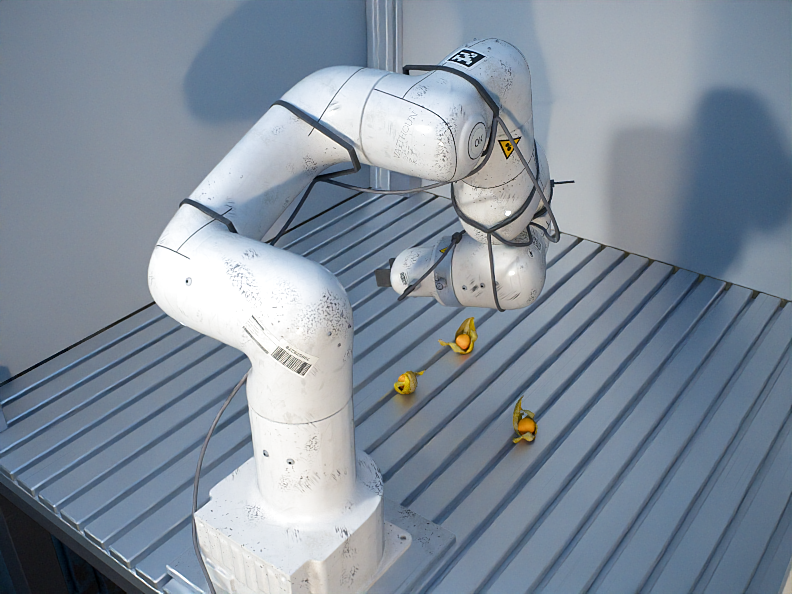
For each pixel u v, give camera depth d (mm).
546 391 936
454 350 996
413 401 923
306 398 593
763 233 1080
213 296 589
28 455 850
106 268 1026
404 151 667
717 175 1085
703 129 1070
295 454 620
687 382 957
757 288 1116
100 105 948
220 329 595
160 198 1061
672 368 971
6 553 1000
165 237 628
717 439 864
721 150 1068
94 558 811
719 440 863
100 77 936
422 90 662
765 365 974
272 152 680
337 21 1224
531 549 742
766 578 710
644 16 1055
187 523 783
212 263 596
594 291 1120
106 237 1012
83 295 1011
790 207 1044
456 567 725
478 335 1032
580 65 1136
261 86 1142
